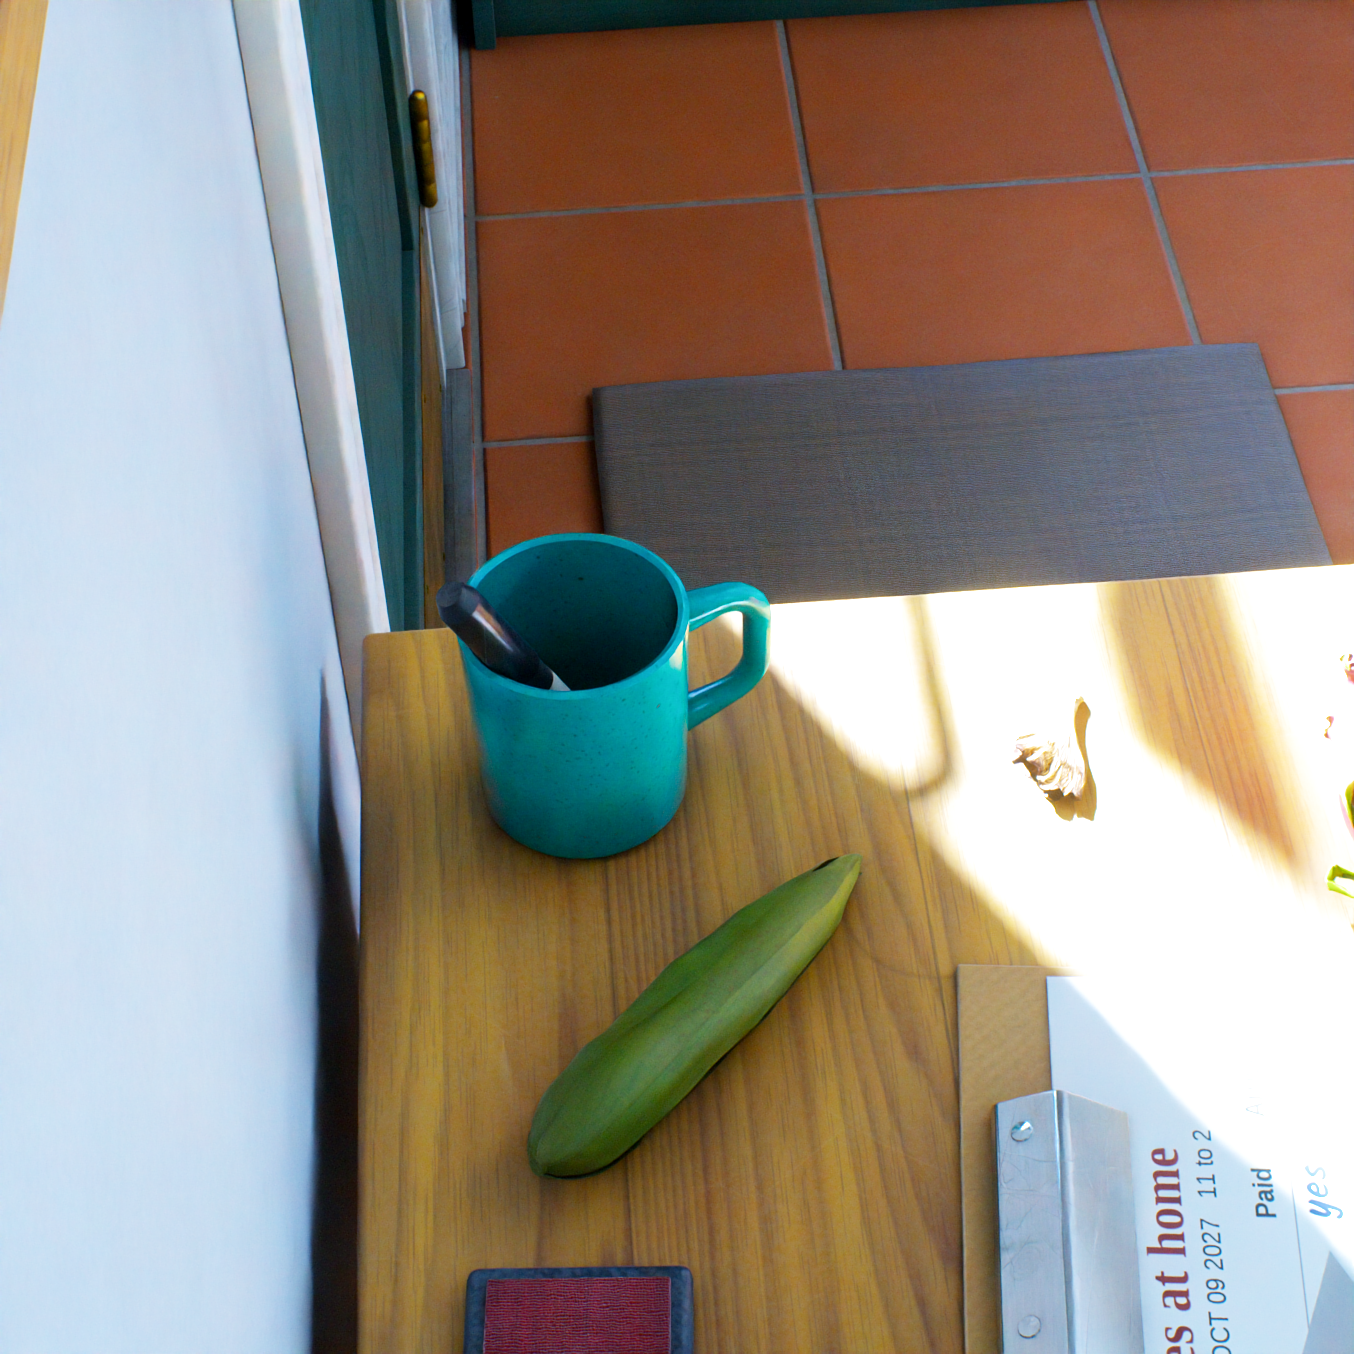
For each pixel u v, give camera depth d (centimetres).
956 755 105.3
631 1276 89.0
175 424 74.8
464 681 98.9
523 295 244.7
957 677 108.0
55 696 55.5
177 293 77.0
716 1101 94.8
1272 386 233.9
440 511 217.1
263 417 96.0
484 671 96.2
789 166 256.5
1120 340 238.4
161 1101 64.8
